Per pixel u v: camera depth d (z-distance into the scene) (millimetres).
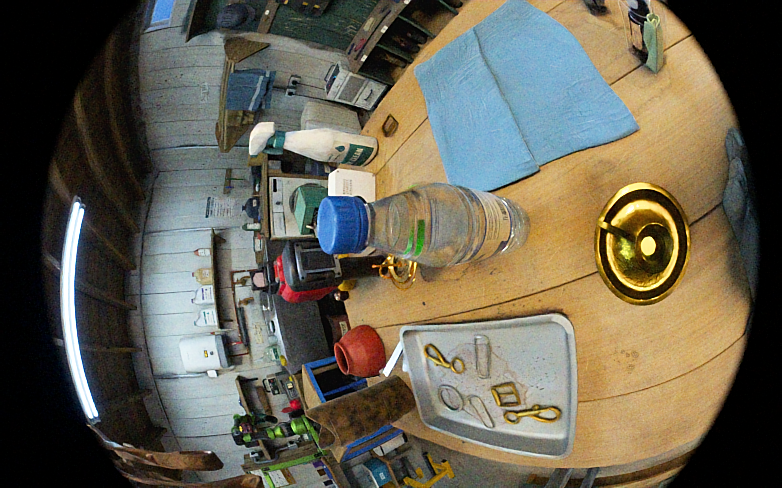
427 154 340
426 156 343
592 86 133
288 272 280
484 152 252
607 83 120
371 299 502
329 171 2282
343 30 1145
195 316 1421
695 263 71
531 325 220
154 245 1310
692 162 62
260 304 1873
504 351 248
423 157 348
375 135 454
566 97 162
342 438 288
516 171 220
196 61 791
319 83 1591
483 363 272
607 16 71
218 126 1456
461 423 292
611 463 87
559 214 196
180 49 588
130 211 1122
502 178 235
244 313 1742
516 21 172
